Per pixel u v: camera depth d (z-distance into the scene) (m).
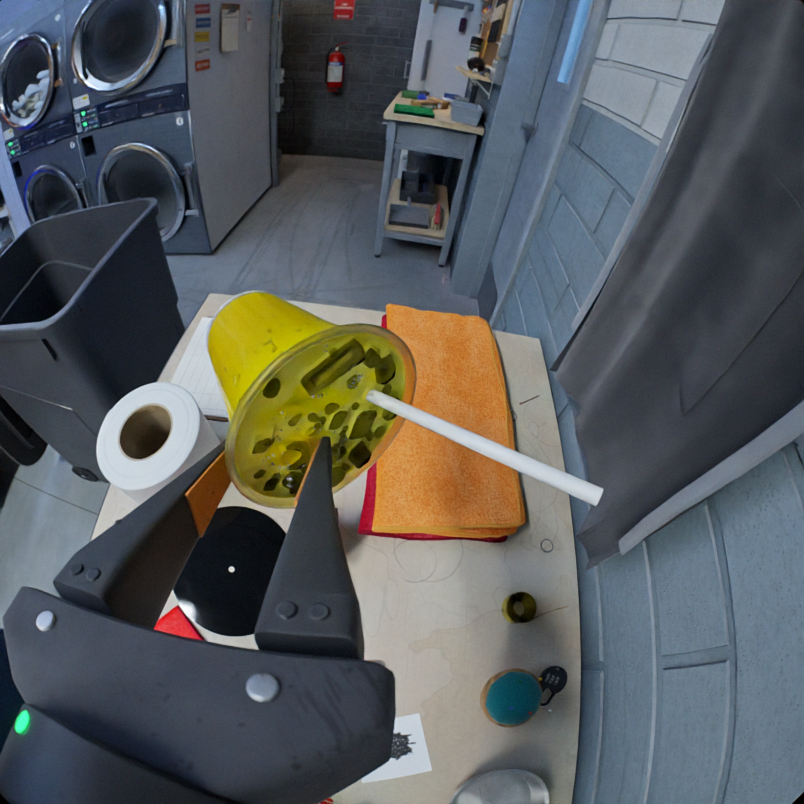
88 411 0.746
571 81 0.860
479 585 0.440
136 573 0.078
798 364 0.146
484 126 1.525
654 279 0.314
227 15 1.116
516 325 0.903
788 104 0.095
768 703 0.109
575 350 0.490
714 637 0.201
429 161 2.542
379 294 1.975
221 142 1.712
